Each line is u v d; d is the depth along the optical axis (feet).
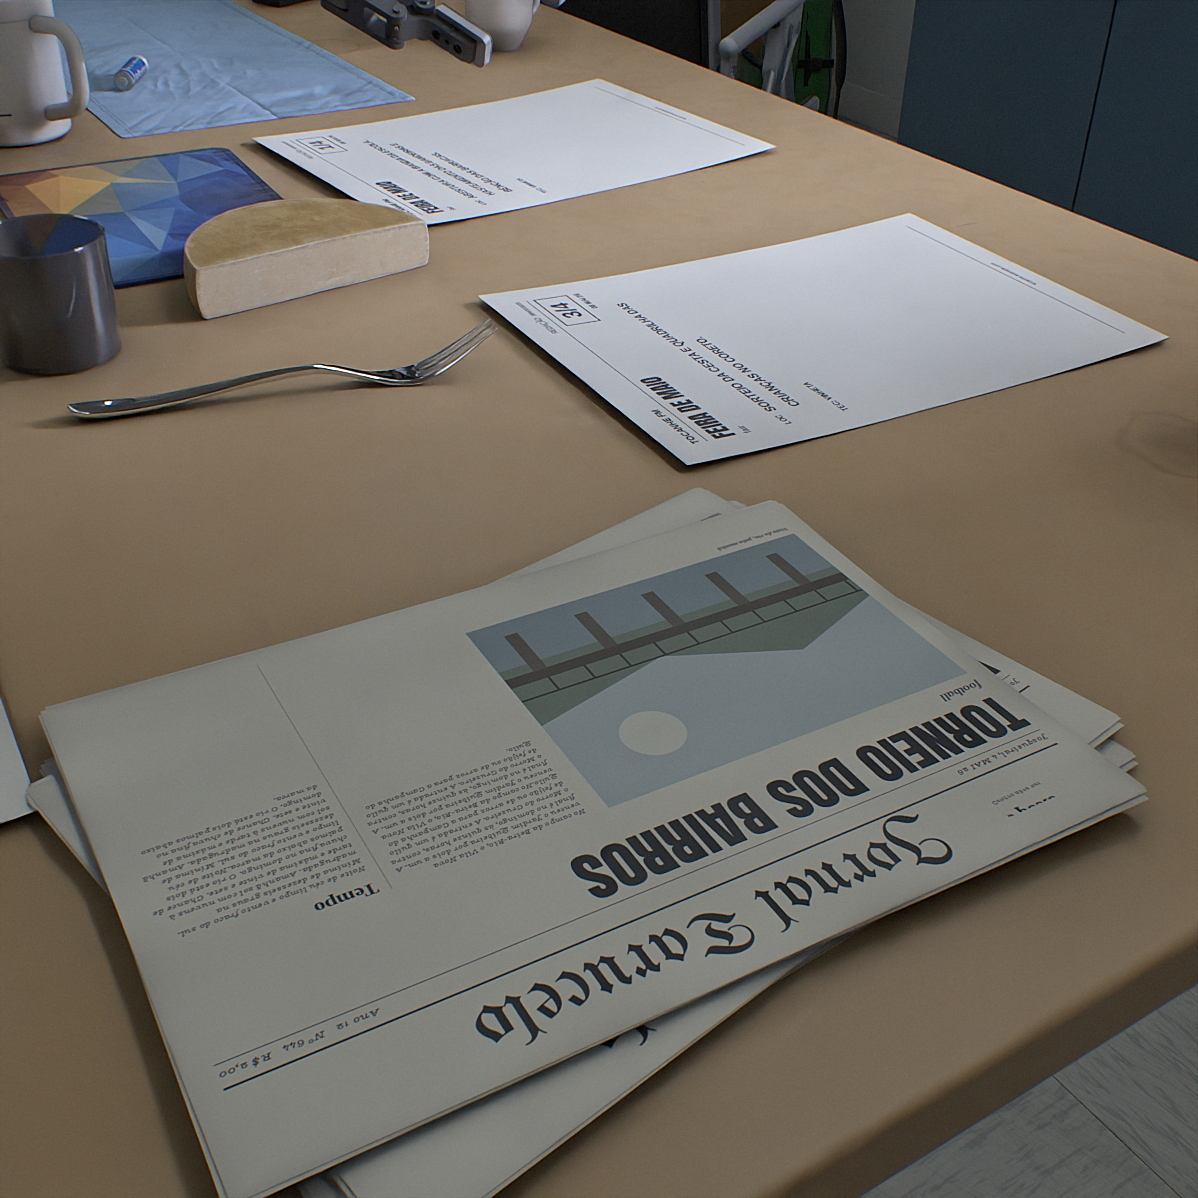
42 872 1.381
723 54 6.097
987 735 1.539
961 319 2.533
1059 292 2.622
